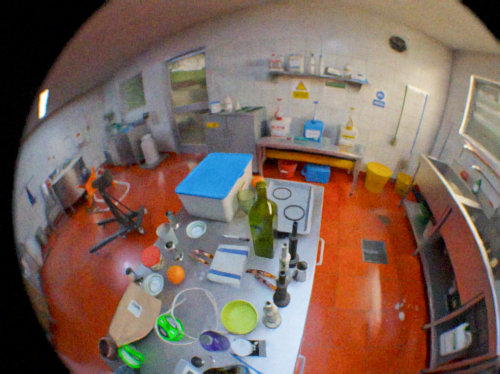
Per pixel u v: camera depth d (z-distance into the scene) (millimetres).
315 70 1765
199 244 655
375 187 2286
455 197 960
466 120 1089
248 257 626
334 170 2722
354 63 1563
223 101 2292
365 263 1522
